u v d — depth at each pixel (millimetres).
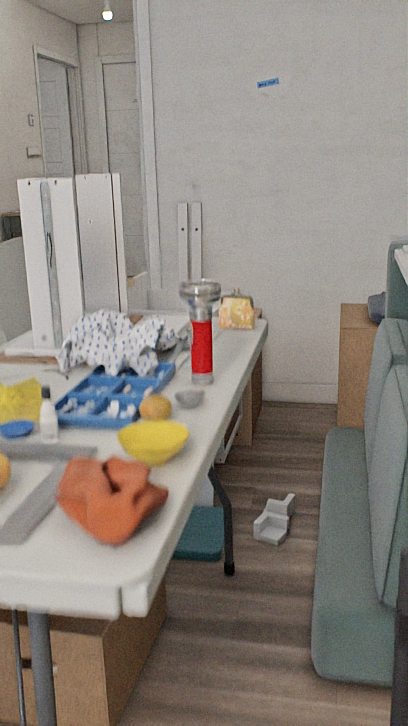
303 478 2549
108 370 1335
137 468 811
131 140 6712
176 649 1679
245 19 2903
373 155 2957
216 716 1474
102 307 1829
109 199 1743
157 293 2633
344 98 2915
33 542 772
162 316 1798
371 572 1639
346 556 1707
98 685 1390
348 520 1875
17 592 724
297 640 1698
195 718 1471
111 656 1409
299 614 1794
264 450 2802
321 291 3170
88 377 1291
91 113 6708
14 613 1029
